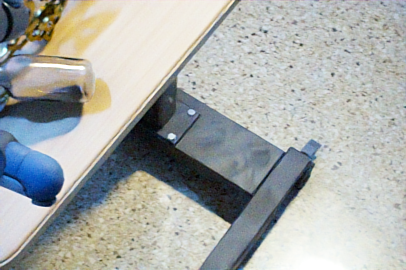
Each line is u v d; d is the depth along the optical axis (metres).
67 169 0.953
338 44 2.117
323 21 2.144
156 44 1.023
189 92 2.047
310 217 1.927
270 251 1.890
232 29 2.124
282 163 1.890
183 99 1.947
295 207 1.935
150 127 1.907
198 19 1.040
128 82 1.001
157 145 1.929
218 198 1.938
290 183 1.871
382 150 2.002
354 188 1.959
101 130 0.974
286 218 1.923
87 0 1.046
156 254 1.878
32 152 0.418
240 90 2.054
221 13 1.050
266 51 2.102
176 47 1.023
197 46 1.035
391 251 1.900
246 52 2.098
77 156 0.960
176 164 1.969
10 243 0.915
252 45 2.107
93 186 1.939
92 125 0.976
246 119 2.023
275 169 1.884
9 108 0.981
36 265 1.858
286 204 1.937
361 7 2.165
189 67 2.075
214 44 2.105
